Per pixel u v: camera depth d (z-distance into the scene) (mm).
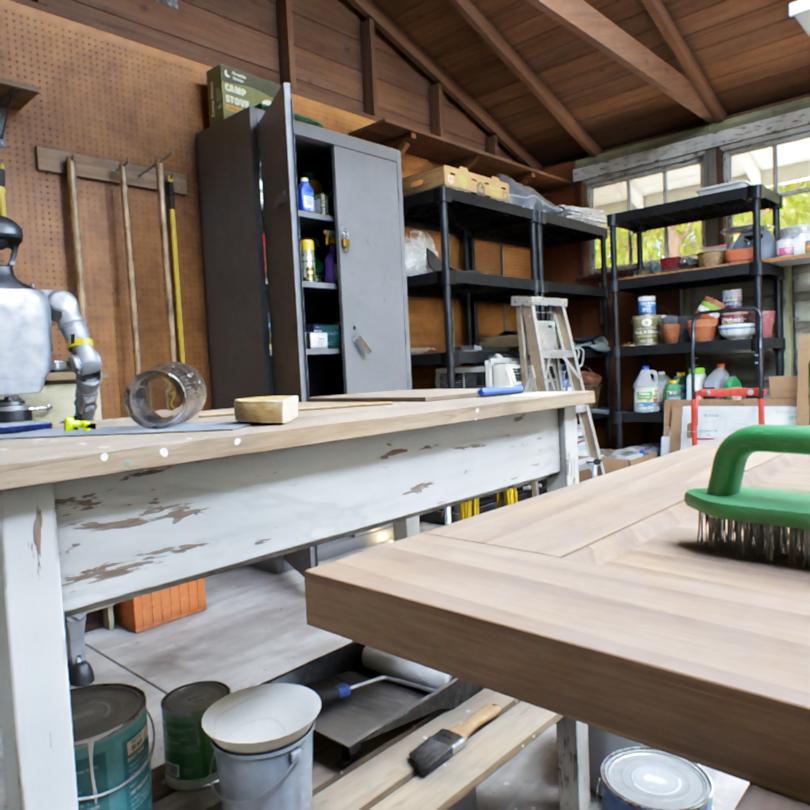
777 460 770
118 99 2836
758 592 371
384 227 3369
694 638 292
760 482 682
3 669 562
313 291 3450
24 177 2571
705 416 3963
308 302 3557
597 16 3148
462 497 1003
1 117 2510
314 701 954
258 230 2820
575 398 1183
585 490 633
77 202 2647
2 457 565
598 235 4793
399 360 3447
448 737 1112
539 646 305
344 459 831
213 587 2748
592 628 308
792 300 4172
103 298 2789
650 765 1106
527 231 4657
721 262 4028
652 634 298
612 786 1051
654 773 1084
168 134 3000
